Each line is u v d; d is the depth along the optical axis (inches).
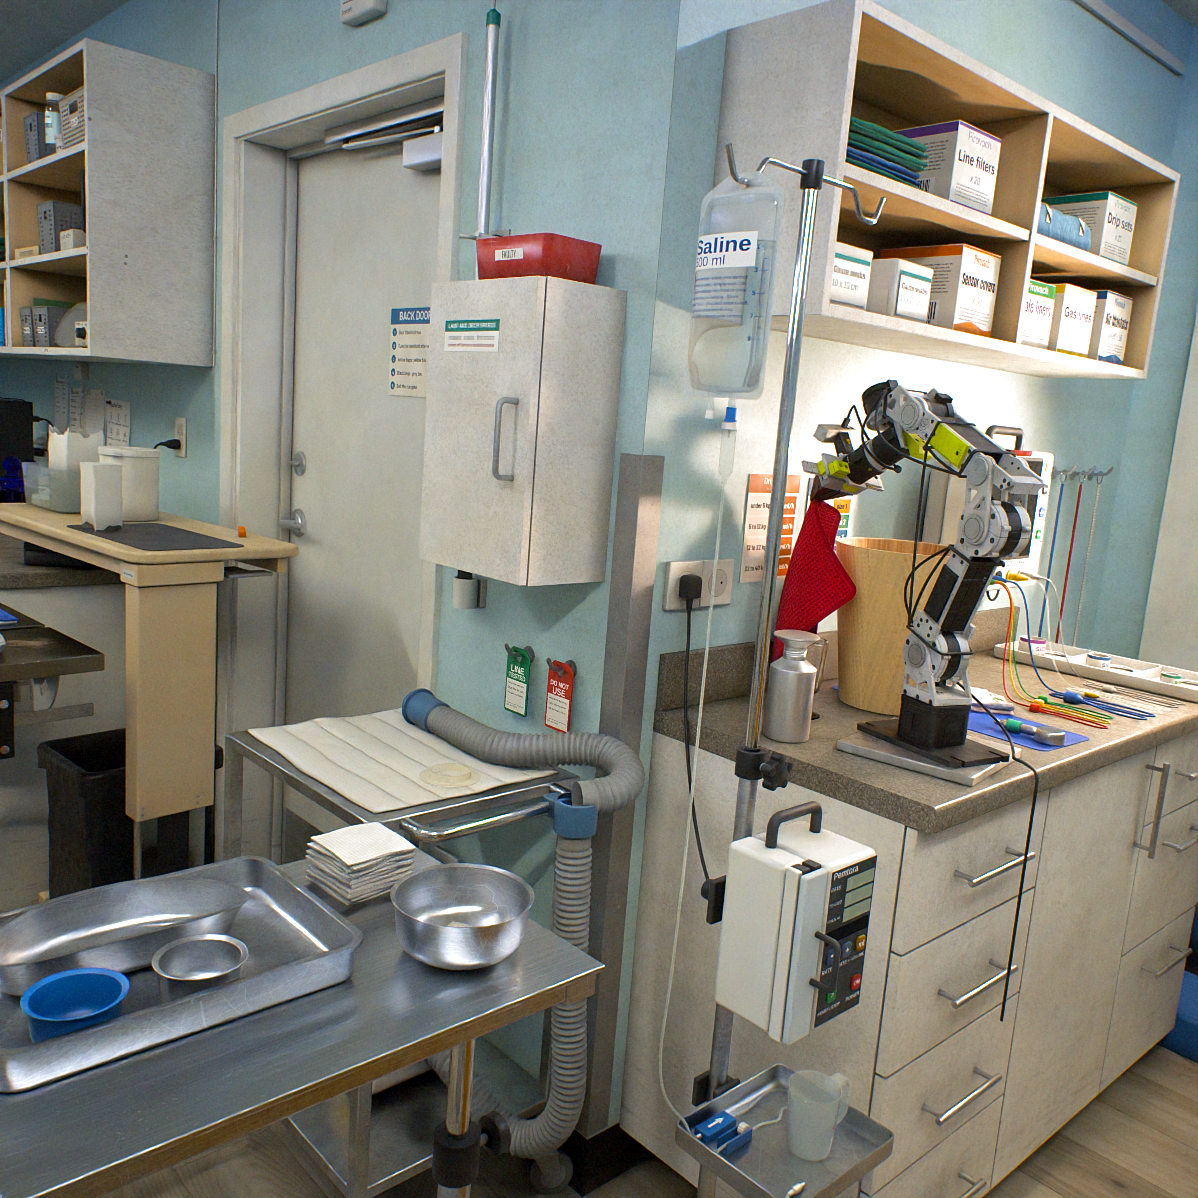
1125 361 95.62
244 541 96.87
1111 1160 85.10
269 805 121.44
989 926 66.98
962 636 66.02
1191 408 110.18
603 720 71.96
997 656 99.29
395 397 99.30
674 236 66.27
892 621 74.05
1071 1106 82.97
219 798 119.61
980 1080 70.23
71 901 35.46
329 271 106.82
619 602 70.08
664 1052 74.27
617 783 65.71
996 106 75.00
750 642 78.28
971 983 66.65
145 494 104.89
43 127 116.18
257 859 39.85
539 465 65.56
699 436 71.06
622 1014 76.39
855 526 85.33
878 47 65.34
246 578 114.69
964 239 78.42
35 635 88.69
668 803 72.47
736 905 50.98
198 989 31.40
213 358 114.43
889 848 59.78
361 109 91.97
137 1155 26.22
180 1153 27.21
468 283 68.10
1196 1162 85.74
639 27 65.74
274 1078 29.42
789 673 66.57
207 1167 76.78
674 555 71.49
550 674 74.46
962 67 67.77
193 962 33.52
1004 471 60.05
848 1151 53.60
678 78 64.19
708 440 71.74
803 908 48.08
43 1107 27.63
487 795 66.29
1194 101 110.41
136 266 108.06
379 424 101.67
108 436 140.39
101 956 32.77
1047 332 83.87
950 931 63.49
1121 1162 84.96
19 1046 29.95
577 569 69.25
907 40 63.88
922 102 75.25
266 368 112.06
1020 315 78.07
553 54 71.70
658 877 73.63
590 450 68.17
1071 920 76.19
